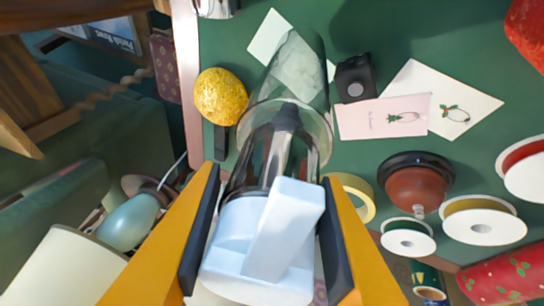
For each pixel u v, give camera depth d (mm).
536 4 132
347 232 54
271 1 204
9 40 498
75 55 1335
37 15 332
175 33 256
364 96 199
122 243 701
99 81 1108
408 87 212
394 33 189
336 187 66
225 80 249
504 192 250
